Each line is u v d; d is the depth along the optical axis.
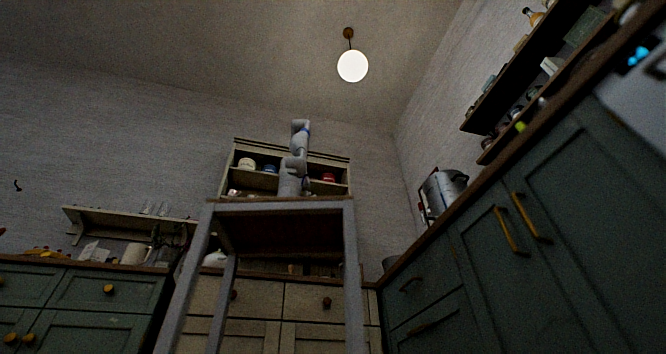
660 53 0.477
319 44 2.629
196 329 1.207
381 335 1.387
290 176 1.129
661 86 0.507
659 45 0.537
